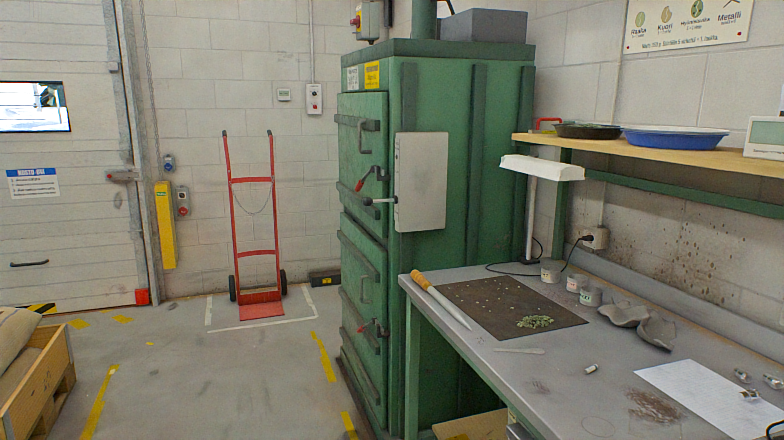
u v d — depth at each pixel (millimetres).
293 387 2502
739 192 1236
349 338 2524
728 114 1248
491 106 1820
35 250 3184
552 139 1465
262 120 3517
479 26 1751
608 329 1315
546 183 1985
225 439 2118
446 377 2047
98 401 2377
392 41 1647
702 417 951
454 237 1900
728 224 1270
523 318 1360
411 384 1771
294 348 2893
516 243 1975
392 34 3597
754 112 1187
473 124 1786
